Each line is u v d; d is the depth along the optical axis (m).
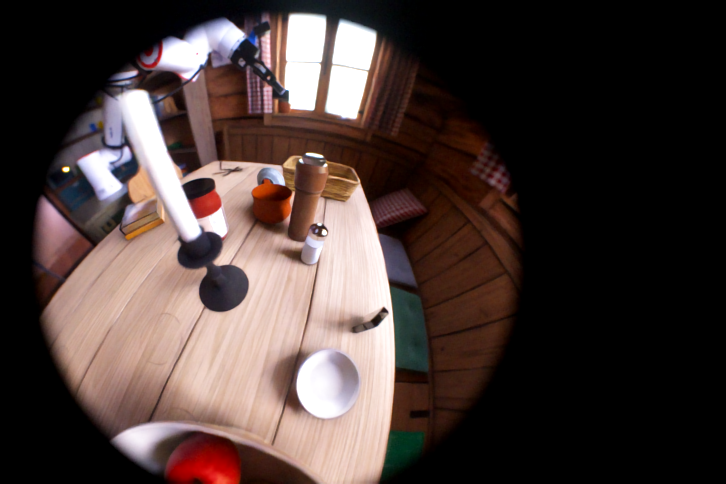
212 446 0.071
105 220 0.374
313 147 0.905
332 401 0.130
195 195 0.188
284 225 0.340
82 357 0.116
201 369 0.154
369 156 0.815
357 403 0.132
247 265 0.264
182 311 0.201
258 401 0.137
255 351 0.176
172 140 1.097
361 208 0.423
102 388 0.101
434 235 0.540
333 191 0.447
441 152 0.503
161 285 0.225
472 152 0.304
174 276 0.239
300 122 0.801
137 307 0.193
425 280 0.542
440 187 0.504
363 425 0.112
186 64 0.156
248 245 0.295
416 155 0.678
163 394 0.124
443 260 0.461
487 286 0.242
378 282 0.252
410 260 0.687
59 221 0.951
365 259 0.287
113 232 0.314
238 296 0.220
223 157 1.196
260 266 0.264
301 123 0.805
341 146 0.837
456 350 0.281
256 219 0.350
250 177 0.524
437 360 0.334
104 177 0.377
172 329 0.182
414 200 0.668
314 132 0.844
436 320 0.414
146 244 0.286
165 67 0.132
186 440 0.074
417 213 0.638
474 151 0.292
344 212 0.396
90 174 0.319
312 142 0.880
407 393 0.304
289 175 0.406
